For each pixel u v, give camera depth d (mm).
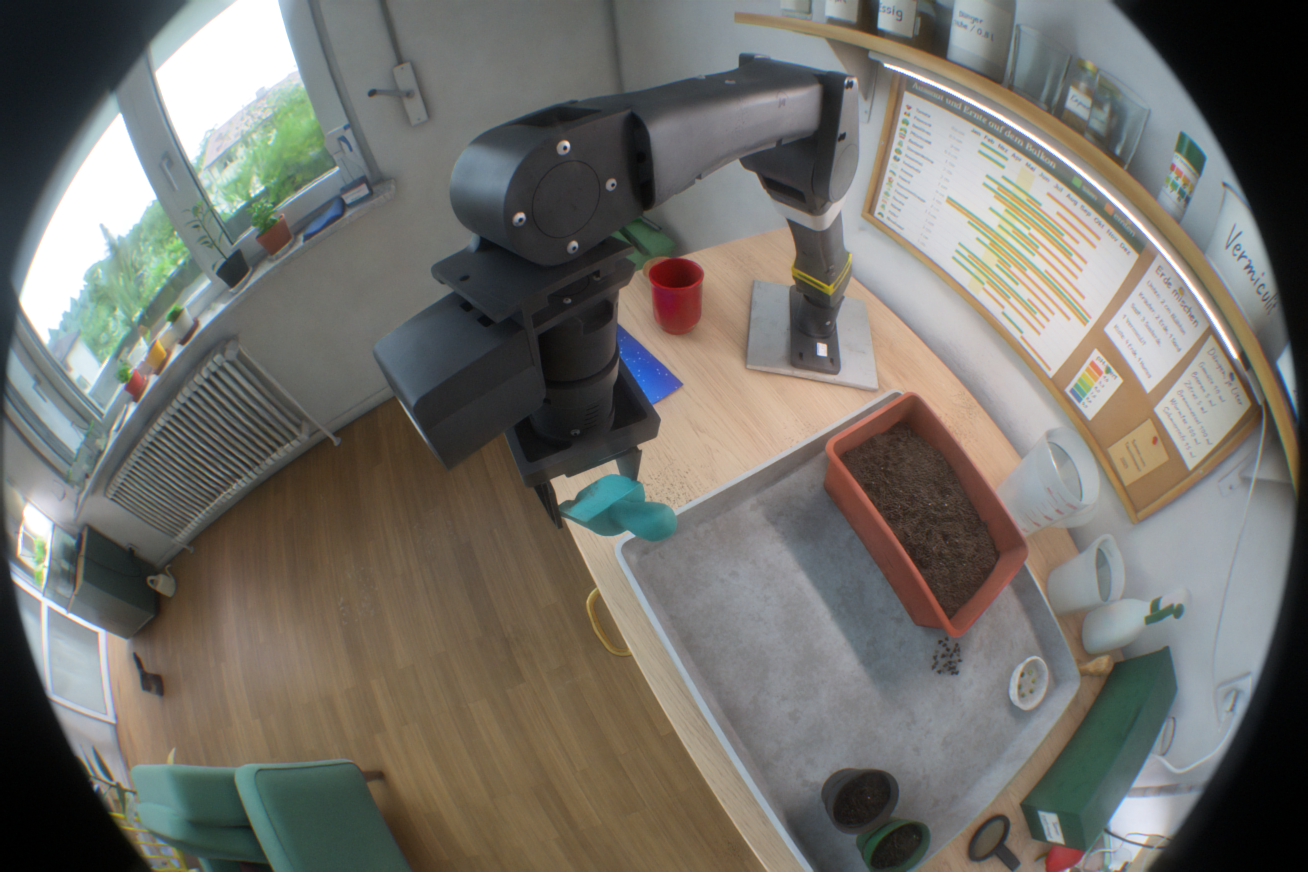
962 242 443
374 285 1192
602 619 1146
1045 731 265
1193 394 156
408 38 574
